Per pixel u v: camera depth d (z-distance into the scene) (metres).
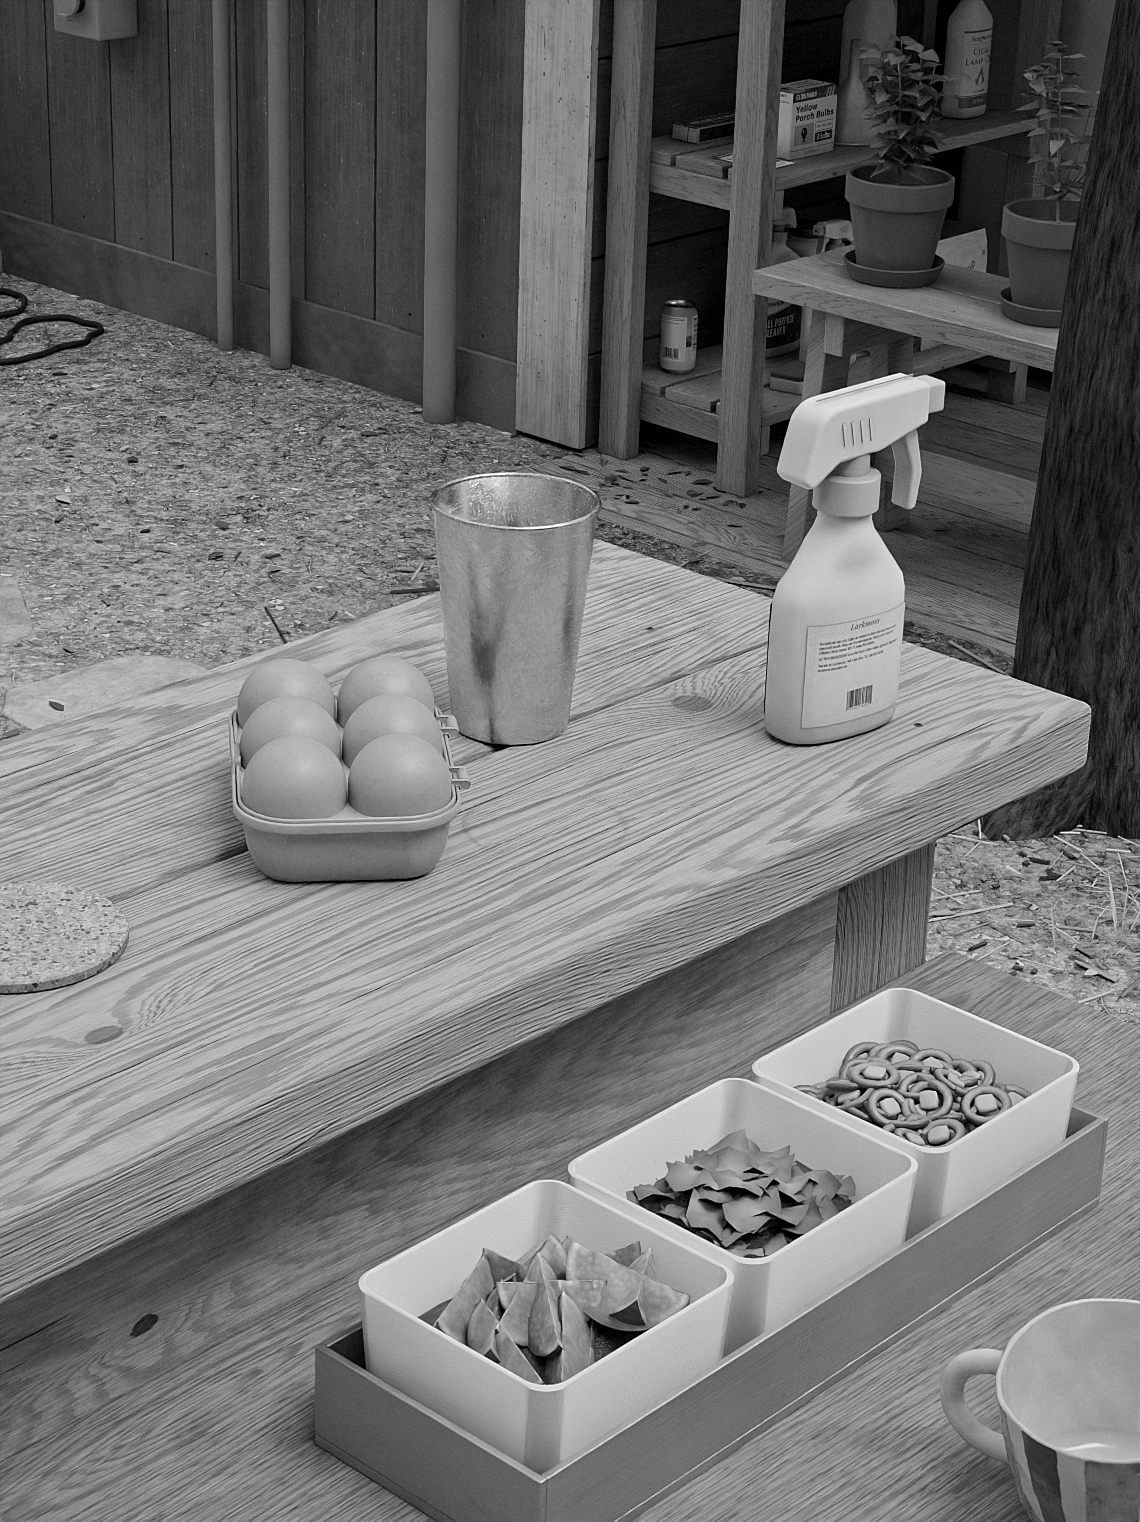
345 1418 1.272
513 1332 1.257
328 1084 1.271
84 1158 1.196
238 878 1.427
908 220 4.729
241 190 5.882
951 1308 1.401
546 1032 1.374
